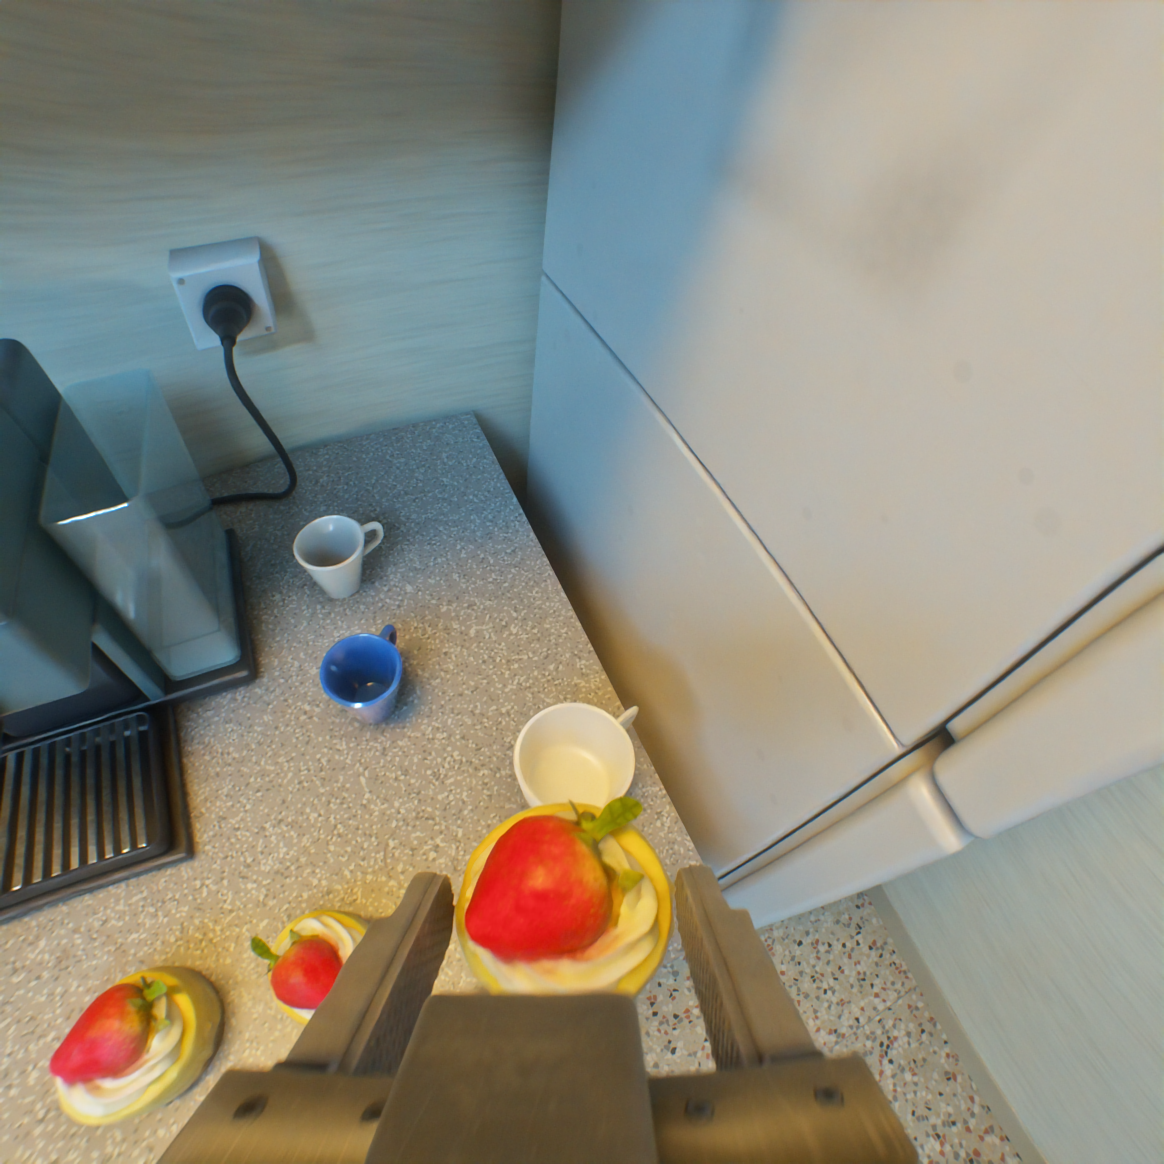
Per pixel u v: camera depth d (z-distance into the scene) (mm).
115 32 333
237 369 541
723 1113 79
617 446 525
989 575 231
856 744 343
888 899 1234
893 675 301
